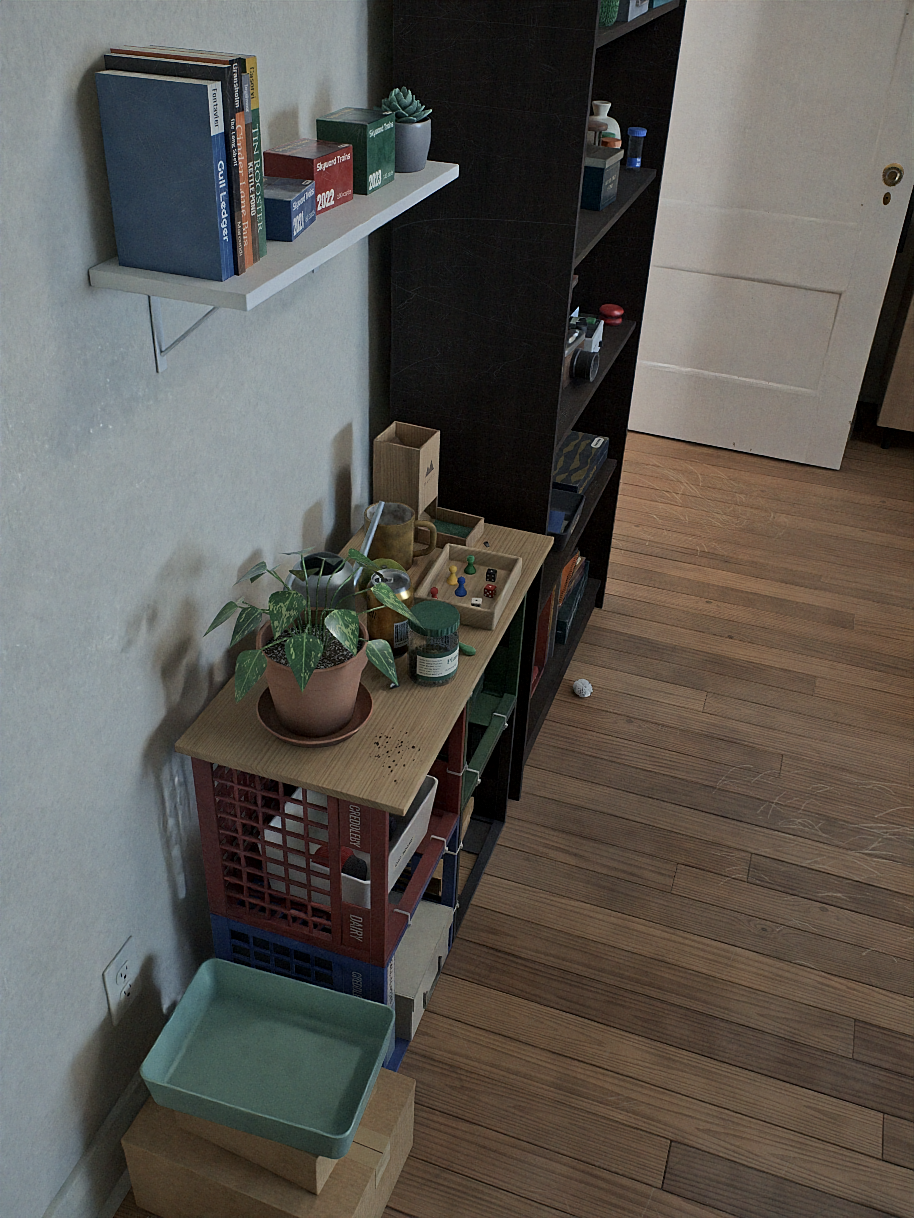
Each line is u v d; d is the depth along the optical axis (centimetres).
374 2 162.9
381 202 139.4
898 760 249.2
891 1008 194.1
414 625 150.6
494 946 201.8
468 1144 170.4
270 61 138.4
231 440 150.2
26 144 100.7
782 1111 177.1
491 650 163.5
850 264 334.5
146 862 153.2
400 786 138.6
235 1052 152.5
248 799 165.8
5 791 118.9
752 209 337.6
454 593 174.4
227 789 159.7
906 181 317.7
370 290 185.1
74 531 120.6
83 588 124.5
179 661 149.7
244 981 157.6
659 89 225.4
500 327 179.5
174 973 169.8
